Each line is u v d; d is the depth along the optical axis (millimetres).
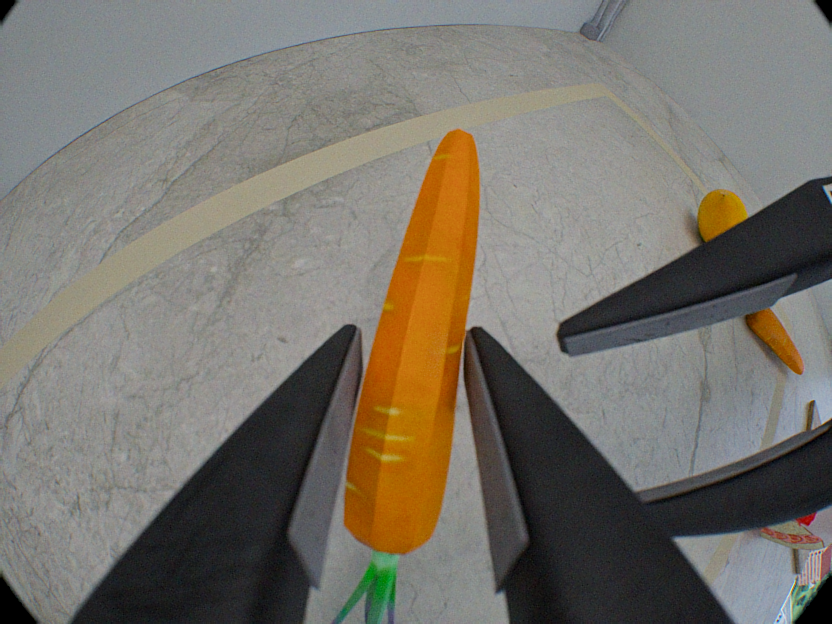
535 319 193
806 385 251
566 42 445
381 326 102
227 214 181
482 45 347
